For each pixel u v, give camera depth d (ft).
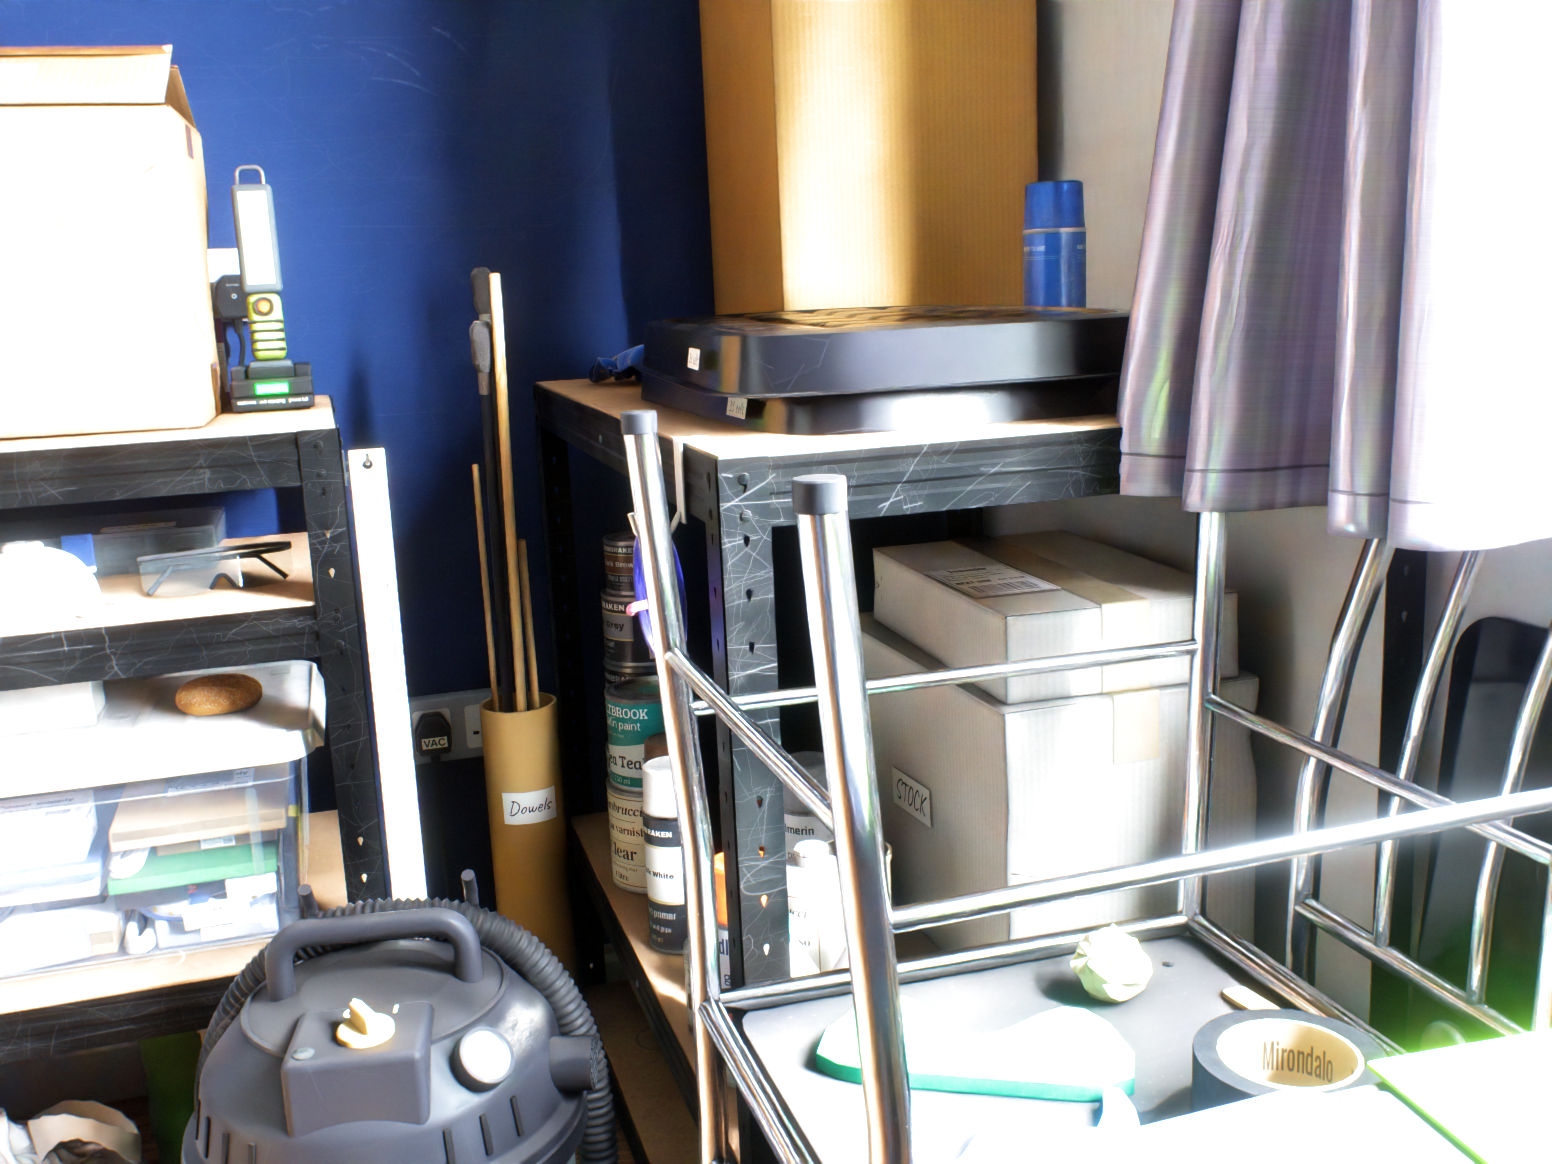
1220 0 3.404
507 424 5.523
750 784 3.563
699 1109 3.460
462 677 6.585
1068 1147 1.537
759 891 3.620
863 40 5.490
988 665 3.461
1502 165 2.954
